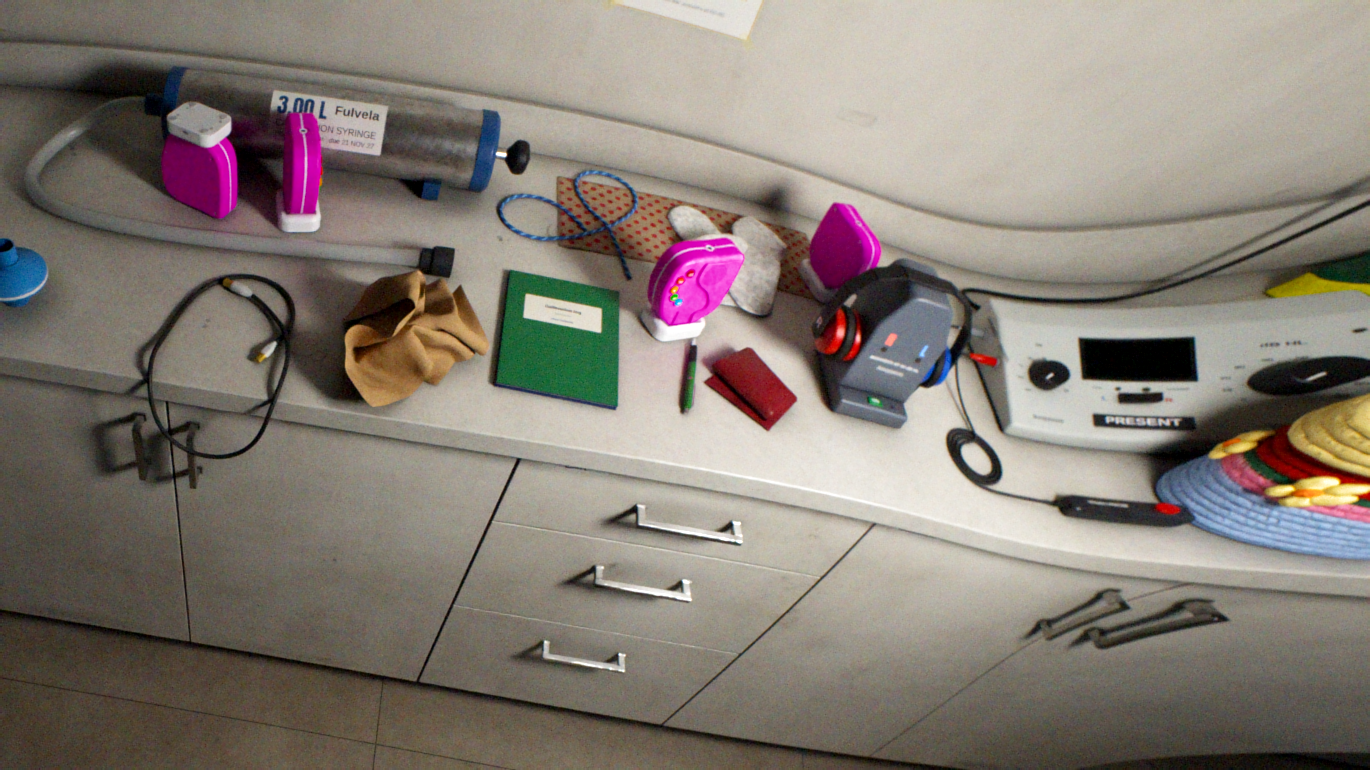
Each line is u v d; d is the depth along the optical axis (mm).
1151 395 1077
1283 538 995
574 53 1196
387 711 1786
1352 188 1224
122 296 1126
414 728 1770
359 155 1209
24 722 1738
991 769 1637
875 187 1240
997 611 1178
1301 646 1145
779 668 1431
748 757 1771
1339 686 1211
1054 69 1082
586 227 1245
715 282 1063
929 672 1358
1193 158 1173
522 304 1142
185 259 1168
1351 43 1107
